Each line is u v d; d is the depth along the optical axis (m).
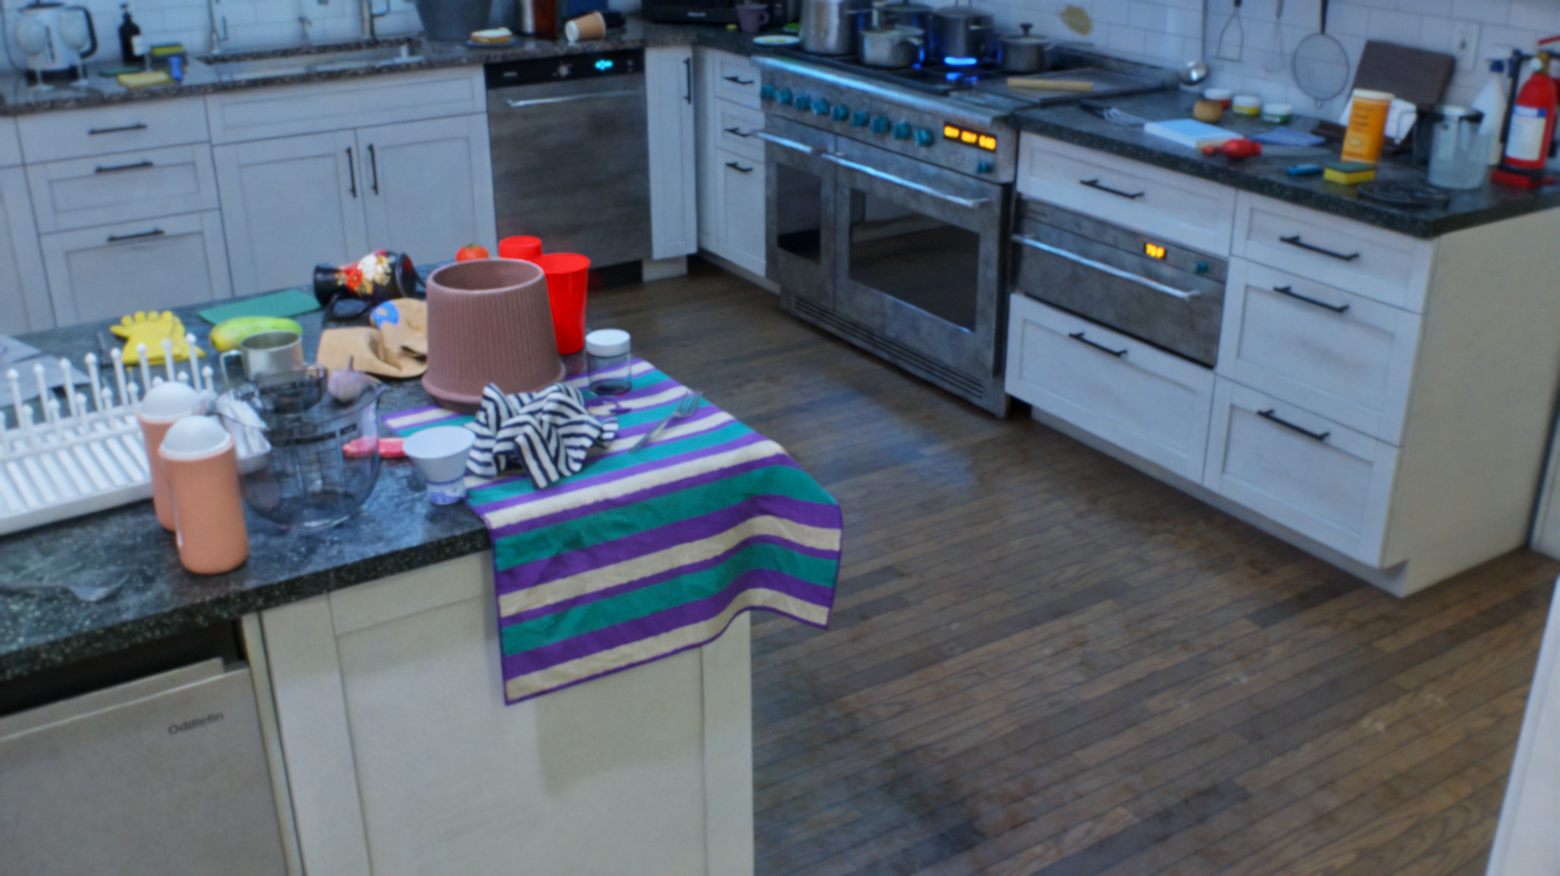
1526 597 3.417
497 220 5.124
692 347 4.961
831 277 4.850
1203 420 3.670
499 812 1.941
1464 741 2.898
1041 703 3.030
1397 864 2.564
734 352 4.917
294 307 2.459
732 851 2.190
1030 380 4.209
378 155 4.816
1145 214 3.682
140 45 4.751
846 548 3.650
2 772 1.553
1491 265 3.156
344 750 1.773
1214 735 2.924
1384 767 2.823
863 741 2.910
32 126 4.229
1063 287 3.995
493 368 2.005
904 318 4.557
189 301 4.651
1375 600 3.409
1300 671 3.135
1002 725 2.959
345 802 1.798
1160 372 3.759
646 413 2.047
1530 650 3.205
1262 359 3.479
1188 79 4.171
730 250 5.473
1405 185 3.174
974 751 2.879
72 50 4.511
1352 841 2.623
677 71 5.311
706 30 5.314
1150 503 3.877
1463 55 3.501
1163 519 3.792
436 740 1.850
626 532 1.839
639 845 2.096
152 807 1.661
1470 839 2.624
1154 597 3.426
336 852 1.815
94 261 4.455
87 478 1.838
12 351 2.277
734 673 2.072
